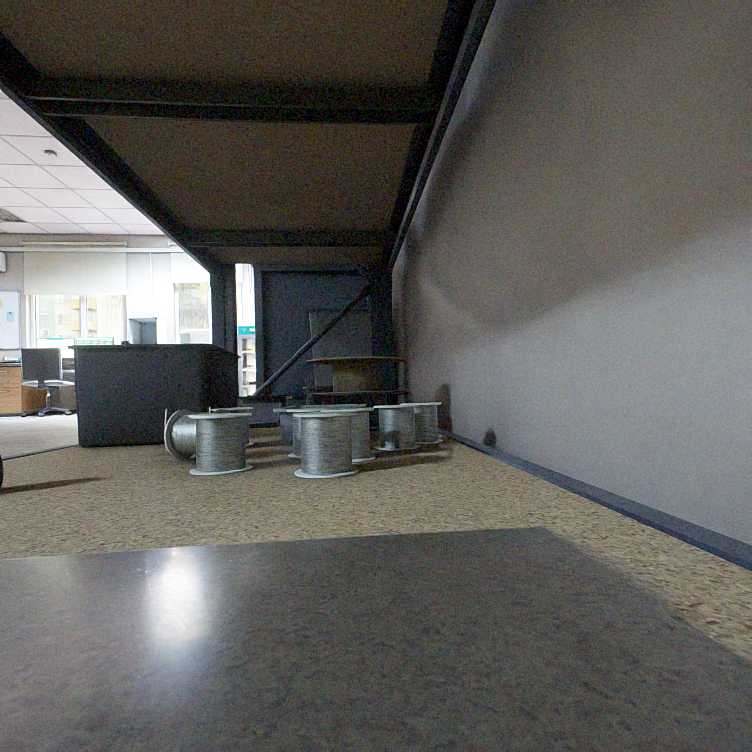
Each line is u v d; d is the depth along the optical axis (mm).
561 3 468
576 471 455
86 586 181
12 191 6040
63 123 755
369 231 1292
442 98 696
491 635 135
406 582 173
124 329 7656
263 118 710
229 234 1263
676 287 314
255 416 1212
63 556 216
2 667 129
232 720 104
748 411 262
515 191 593
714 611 148
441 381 1070
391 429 561
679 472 316
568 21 454
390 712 104
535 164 532
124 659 129
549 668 119
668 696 108
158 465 494
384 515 266
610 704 106
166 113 699
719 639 132
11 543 240
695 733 97
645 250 345
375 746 95
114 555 215
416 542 218
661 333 330
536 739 96
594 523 241
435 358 1133
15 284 7488
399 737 97
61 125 748
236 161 891
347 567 189
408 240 1533
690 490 307
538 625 140
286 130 792
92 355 703
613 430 391
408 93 693
